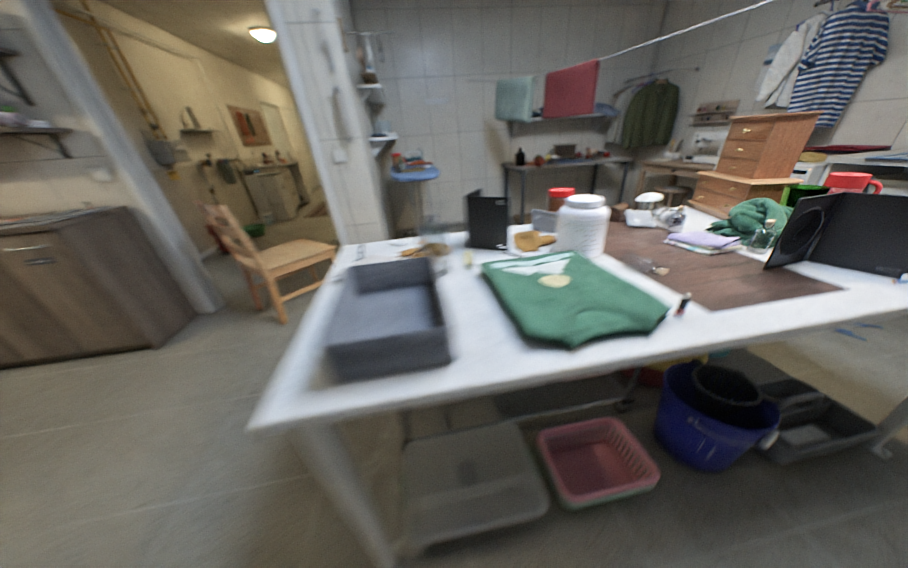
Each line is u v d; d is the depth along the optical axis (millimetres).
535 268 729
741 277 670
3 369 1693
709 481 936
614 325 510
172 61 3278
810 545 783
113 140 1583
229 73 4441
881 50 1775
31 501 1017
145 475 1074
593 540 822
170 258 1917
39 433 1273
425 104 3148
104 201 1701
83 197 1674
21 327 1547
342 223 1986
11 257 1382
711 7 2677
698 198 1157
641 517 863
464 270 805
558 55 3143
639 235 961
